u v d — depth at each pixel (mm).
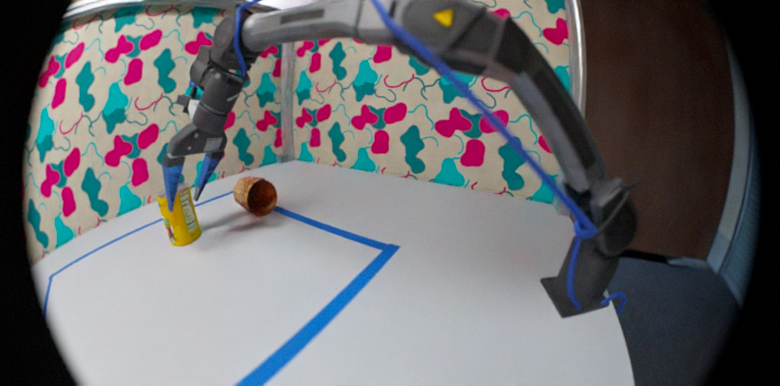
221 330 172
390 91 690
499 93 549
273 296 241
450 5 141
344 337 199
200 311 185
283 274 283
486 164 624
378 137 757
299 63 820
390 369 167
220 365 132
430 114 657
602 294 205
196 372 112
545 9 401
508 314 224
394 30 153
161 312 156
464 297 258
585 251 196
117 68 225
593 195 174
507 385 137
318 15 182
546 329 191
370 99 729
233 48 213
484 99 573
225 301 213
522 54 152
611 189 150
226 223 398
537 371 143
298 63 823
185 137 227
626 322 699
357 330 210
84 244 159
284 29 195
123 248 226
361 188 640
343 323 217
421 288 277
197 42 459
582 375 118
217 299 212
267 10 623
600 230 156
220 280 245
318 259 325
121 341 79
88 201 209
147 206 416
